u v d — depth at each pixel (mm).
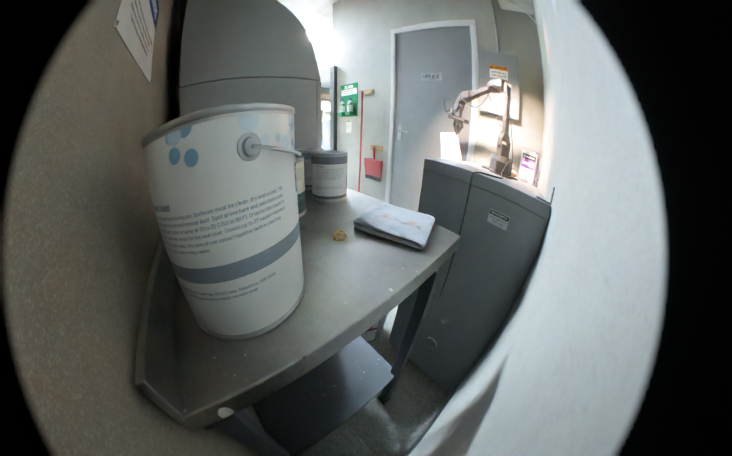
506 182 440
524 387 134
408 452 537
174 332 182
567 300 115
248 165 128
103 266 85
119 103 97
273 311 197
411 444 608
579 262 105
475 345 605
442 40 939
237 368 162
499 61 643
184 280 152
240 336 187
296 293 226
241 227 143
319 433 500
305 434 495
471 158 1225
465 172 495
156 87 259
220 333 182
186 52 315
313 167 513
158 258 202
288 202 178
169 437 89
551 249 240
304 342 193
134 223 169
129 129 144
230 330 180
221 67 422
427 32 989
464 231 560
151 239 231
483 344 573
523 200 364
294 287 219
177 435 103
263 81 536
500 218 442
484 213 484
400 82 1458
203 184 114
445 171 552
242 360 170
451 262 598
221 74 436
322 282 270
